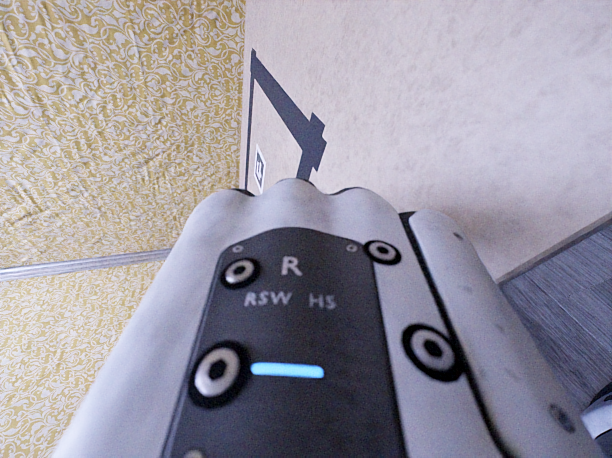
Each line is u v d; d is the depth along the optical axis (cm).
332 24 17.6
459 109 9.9
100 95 43.0
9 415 47.7
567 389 62.3
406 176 12.9
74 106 42.9
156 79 44.0
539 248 8.0
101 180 55.1
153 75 43.4
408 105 12.2
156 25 38.4
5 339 56.0
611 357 54.4
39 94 40.0
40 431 47.2
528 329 69.2
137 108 46.5
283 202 5.7
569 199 7.2
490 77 8.7
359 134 16.2
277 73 29.6
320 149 21.5
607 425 40.1
